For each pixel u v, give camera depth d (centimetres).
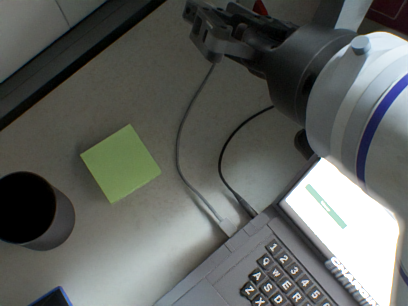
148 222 89.9
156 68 94.4
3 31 87.0
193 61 94.6
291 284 86.2
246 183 90.8
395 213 41.7
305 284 86.2
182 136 92.3
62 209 83.0
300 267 87.0
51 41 97.7
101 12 100.6
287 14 95.8
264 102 93.2
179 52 94.9
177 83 93.9
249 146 91.9
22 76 98.7
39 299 87.1
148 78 94.1
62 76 100.4
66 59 99.1
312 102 44.3
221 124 92.6
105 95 93.7
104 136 92.5
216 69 94.3
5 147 92.4
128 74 94.3
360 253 78.4
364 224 74.5
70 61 99.1
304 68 46.2
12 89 98.3
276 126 92.4
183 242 89.3
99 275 88.6
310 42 46.9
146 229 89.7
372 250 76.2
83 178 91.3
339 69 43.0
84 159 90.6
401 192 39.4
